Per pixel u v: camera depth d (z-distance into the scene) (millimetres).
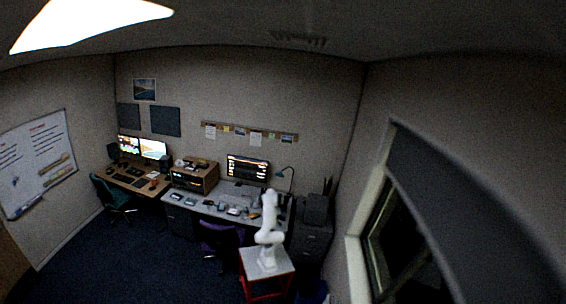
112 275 1647
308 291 2003
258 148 2555
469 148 509
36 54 679
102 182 1977
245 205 2361
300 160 2533
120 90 2518
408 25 519
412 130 961
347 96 2126
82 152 2084
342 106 2182
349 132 2289
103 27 689
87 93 1980
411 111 987
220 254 1906
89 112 2103
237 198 2451
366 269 1413
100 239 2049
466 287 385
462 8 246
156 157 2649
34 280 837
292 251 2359
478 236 425
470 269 405
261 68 2148
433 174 799
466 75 518
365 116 1880
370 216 1656
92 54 1844
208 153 2704
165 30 1119
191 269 2115
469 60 487
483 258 365
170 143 2745
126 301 1429
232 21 946
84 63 1759
